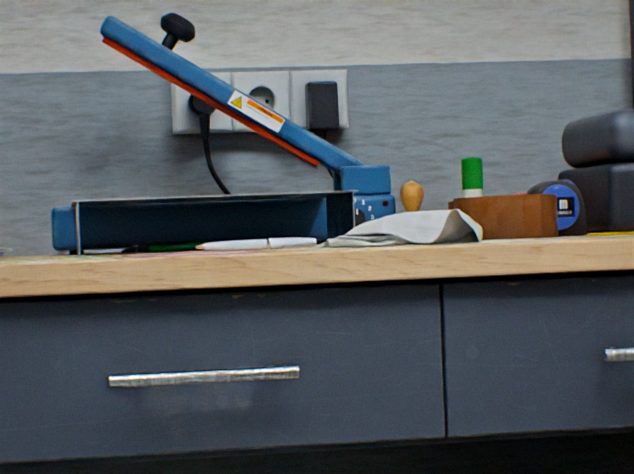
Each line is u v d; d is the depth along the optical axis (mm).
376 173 2109
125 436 1482
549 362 1542
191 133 2264
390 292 1519
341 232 1929
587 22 2358
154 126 2264
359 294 1514
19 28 2236
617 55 2365
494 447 2337
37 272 1448
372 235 1611
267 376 1458
